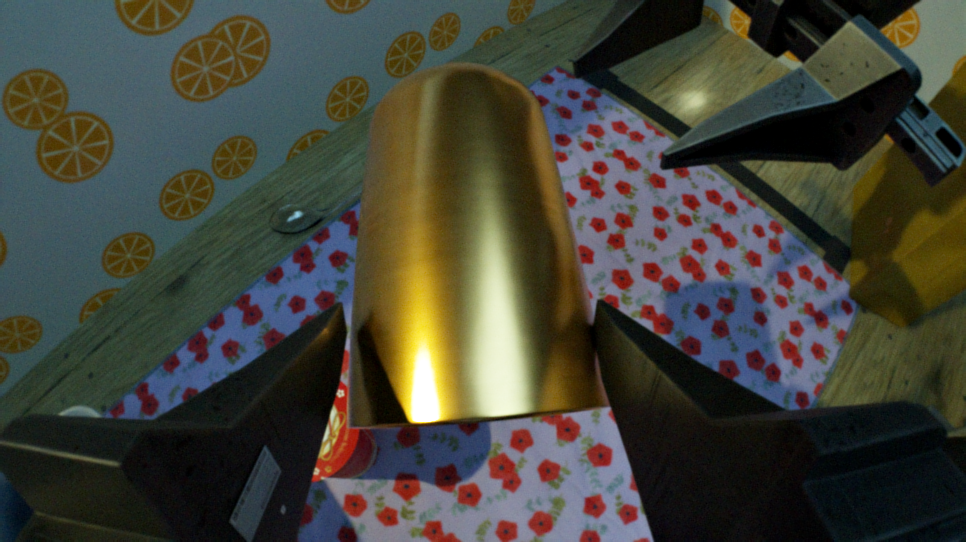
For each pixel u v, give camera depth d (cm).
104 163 32.8
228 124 41.0
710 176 50.8
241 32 35.5
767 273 44.8
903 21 45.4
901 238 36.9
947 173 11.8
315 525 32.8
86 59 26.4
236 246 44.8
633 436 10.2
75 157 30.3
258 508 7.6
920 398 38.1
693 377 8.6
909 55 47.4
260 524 7.7
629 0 15.1
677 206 48.5
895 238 38.0
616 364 11.0
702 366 9.0
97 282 39.0
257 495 7.6
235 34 35.2
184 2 29.7
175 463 5.5
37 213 30.0
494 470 35.6
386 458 35.7
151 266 43.4
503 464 35.8
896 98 11.0
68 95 26.9
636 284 43.8
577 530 33.4
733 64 62.3
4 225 27.9
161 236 42.6
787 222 48.3
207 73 35.6
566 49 61.1
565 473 35.6
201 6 31.0
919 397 38.2
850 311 42.9
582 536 33.1
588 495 34.7
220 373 38.3
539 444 36.7
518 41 61.6
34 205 29.4
